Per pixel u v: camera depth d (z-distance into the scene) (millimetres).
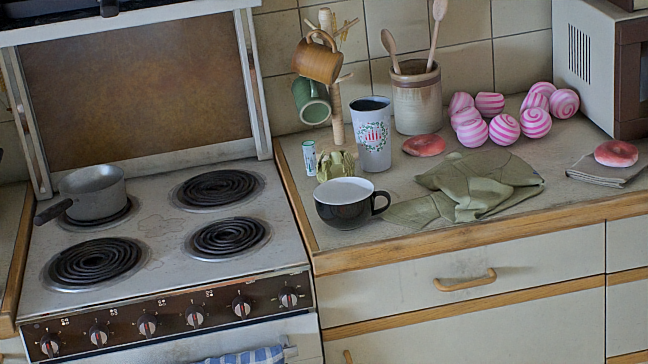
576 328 2102
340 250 1887
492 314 2050
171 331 1898
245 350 1937
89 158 2301
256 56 2236
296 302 1894
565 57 2342
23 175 2356
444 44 2405
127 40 2205
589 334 2114
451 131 2331
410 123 2314
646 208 1961
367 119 2115
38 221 1968
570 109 2293
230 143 2348
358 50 2373
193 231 2053
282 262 1904
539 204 1959
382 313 2002
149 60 2232
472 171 2113
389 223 1961
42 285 1935
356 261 1896
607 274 2060
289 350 1885
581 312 2087
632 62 2060
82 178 2226
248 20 2199
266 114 2297
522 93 2491
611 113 2142
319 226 1985
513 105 2428
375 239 1910
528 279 2030
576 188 2001
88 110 2255
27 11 1863
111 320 1865
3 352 1890
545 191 2005
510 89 2484
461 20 2388
